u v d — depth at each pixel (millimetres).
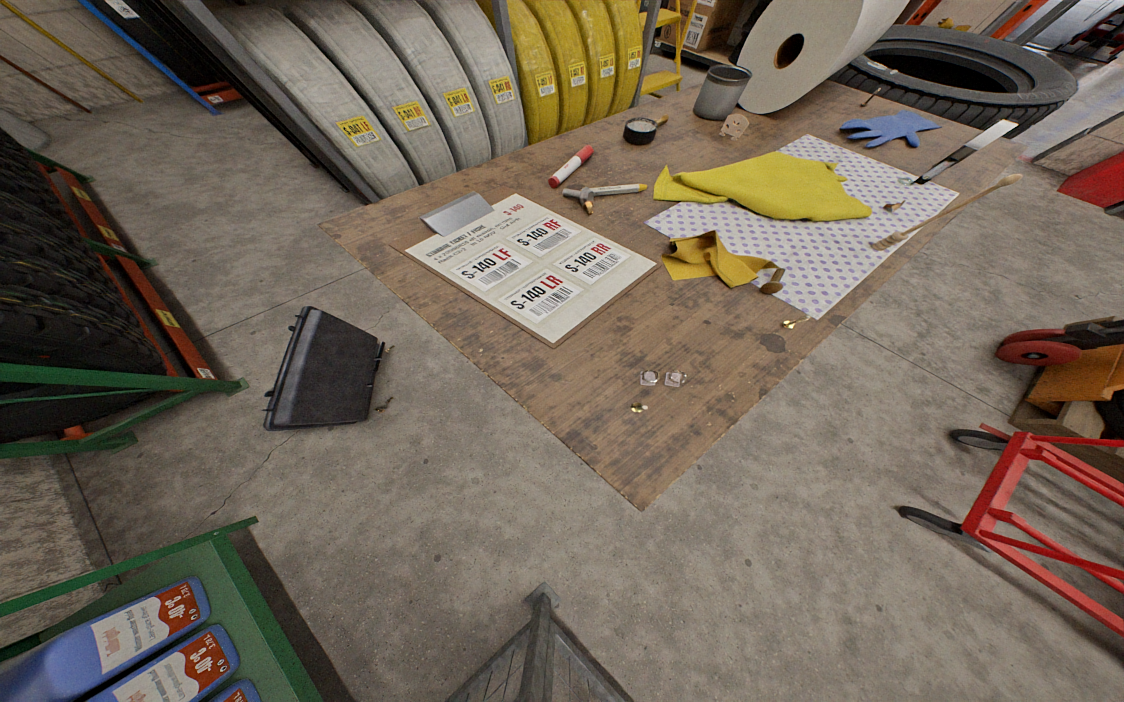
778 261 323
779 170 376
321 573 777
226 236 1319
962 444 995
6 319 557
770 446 970
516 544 821
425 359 1073
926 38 652
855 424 1015
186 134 1669
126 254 1158
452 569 790
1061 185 1723
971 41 638
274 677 607
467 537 825
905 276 1347
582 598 771
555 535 834
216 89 1911
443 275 295
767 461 948
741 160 413
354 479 883
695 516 868
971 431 939
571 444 226
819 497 903
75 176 1424
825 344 1162
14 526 732
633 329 277
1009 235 1505
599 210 354
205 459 894
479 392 1022
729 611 769
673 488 901
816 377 1093
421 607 752
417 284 293
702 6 1993
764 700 695
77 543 780
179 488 856
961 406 1059
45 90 1624
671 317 285
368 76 815
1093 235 1528
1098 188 1602
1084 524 894
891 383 1092
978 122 526
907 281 1333
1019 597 804
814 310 293
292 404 615
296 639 716
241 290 1186
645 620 755
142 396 850
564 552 816
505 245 316
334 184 1511
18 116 1639
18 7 1415
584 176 384
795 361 267
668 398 246
